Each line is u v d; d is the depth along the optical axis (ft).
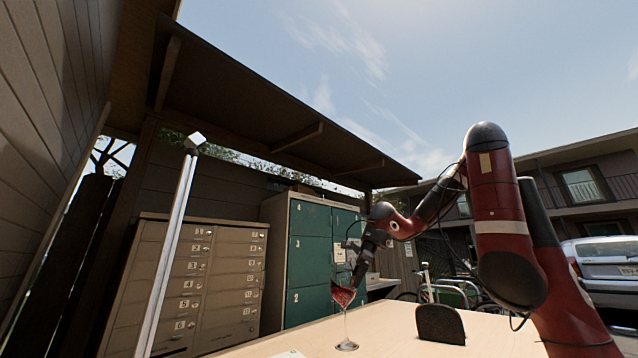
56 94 2.505
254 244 4.644
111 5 3.297
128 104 5.224
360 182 10.771
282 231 5.308
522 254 1.524
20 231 2.746
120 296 3.027
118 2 3.541
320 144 6.703
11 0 1.520
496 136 1.848
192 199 5.302
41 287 3.633
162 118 5.057
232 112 5.253
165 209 4.852
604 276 11.247
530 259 1.519
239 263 4.306
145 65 4.744
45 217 3.382
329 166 8.877
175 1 4.136
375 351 2.885
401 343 3.124
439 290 13.069
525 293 1.472
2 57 1.593
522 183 2.085
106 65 3.931
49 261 3.758
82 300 3.546
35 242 3.326
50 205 3.419
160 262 1.205
